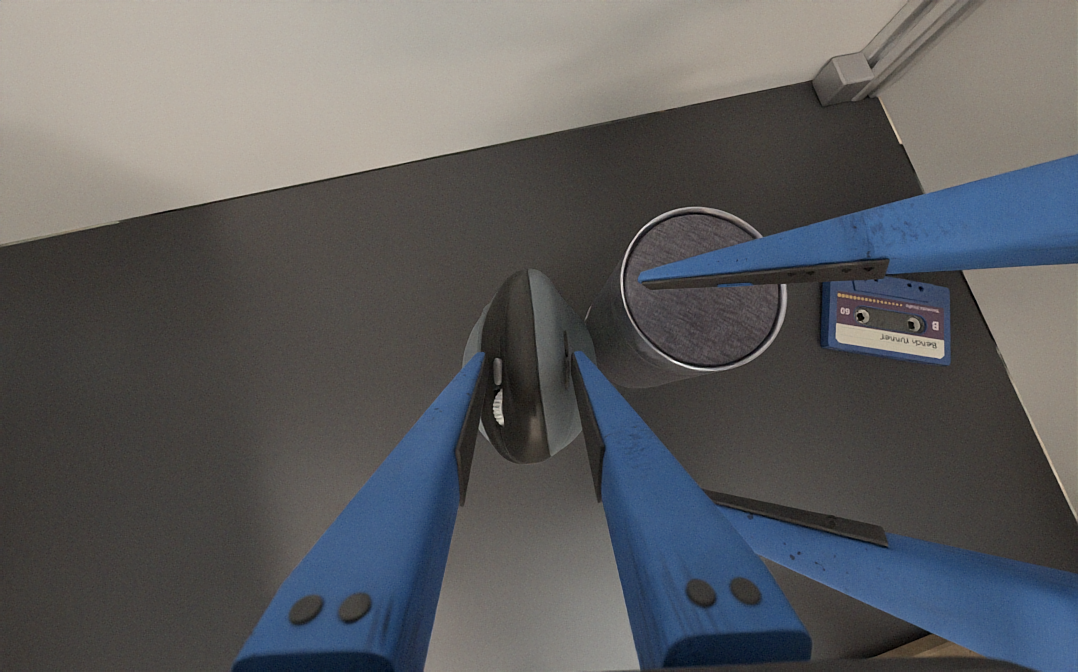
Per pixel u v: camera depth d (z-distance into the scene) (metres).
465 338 0.301
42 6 0.170
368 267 0.306
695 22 0.270
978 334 0.332
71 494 0.264
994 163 0.303
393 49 0.230
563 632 0.270
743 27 0.285
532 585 0.274
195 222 0.303
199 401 0.280
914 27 0.304
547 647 0.267
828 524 0.116
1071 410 0.297
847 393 0.315
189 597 0.258
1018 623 0.089
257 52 0.211
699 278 0.145
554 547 0.279
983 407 0.321
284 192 0.312
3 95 0.198
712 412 0.304
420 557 0.073
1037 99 0.273
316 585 0.064
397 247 0.311
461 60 0.249
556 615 0.271
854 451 0.307
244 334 0.291
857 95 0.359
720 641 0.059
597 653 0.269
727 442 0.301
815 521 0.118
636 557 0.075
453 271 0.310
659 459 0.098
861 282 0.320
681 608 0.062
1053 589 0.088
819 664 0.051
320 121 0.264
